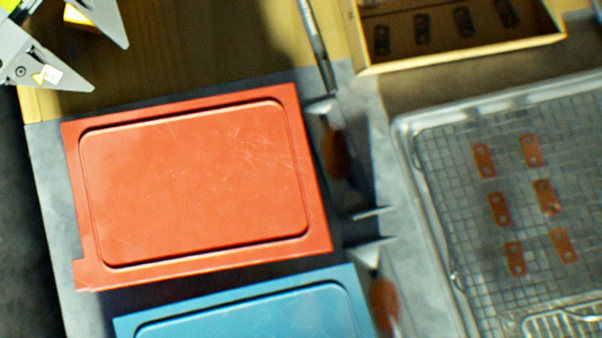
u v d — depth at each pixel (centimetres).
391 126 85.0
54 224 85.9
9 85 179.7
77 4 58.2
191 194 76.6
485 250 83.4
